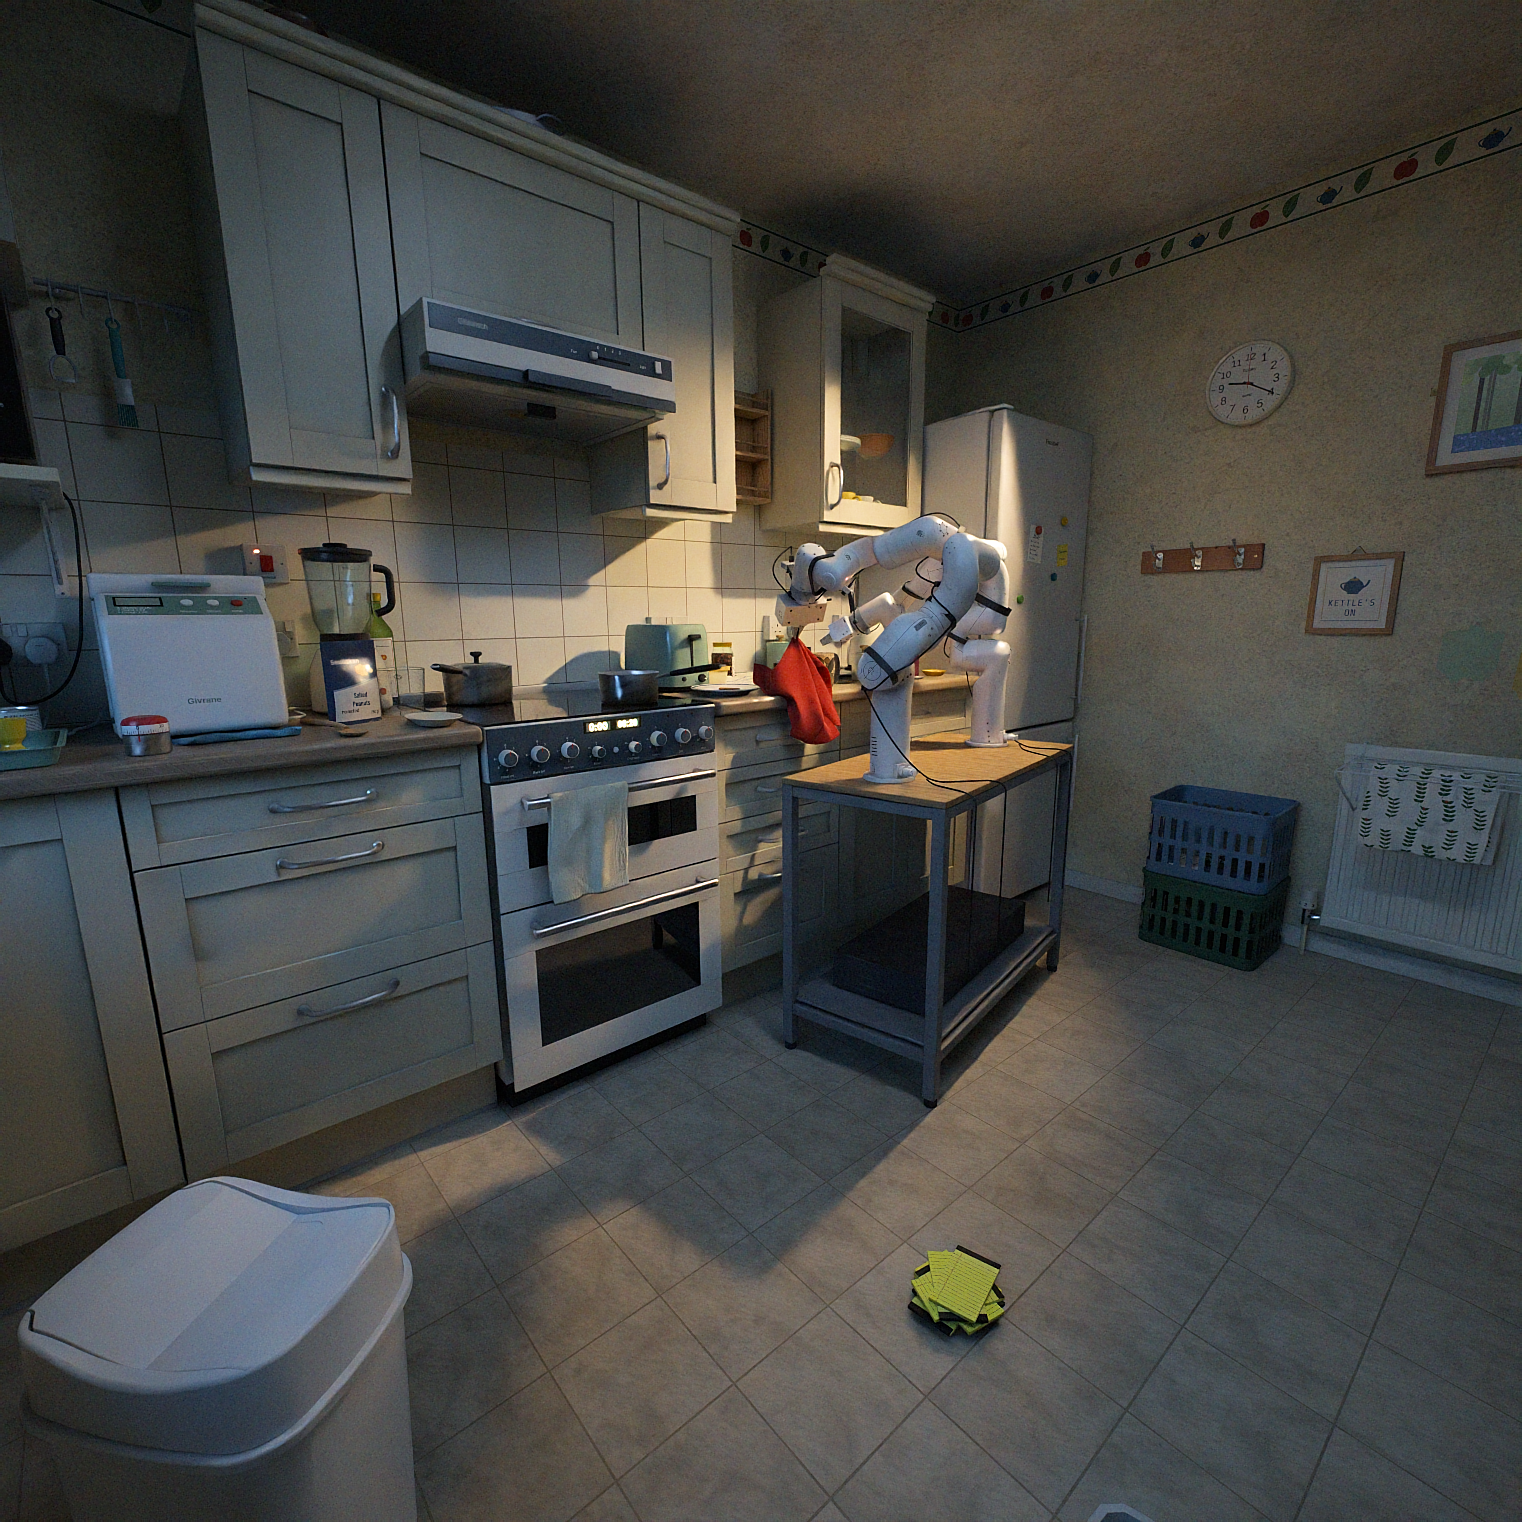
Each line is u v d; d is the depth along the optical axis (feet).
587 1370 3.811
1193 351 8.535
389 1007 5.063
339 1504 2.630
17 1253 4.143
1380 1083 6.055
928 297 8.435
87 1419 2.376
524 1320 4.086
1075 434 9.088
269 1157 4.891
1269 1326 4.010
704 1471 3.356
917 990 6.167
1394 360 7.274
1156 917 8.558
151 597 4.581
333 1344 2.534
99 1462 2.434
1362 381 7.472
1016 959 7.176
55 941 3.917
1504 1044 6.579
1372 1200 4.857
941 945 5.532
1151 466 9.026
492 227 5.561
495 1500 3.254
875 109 6.569
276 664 4.843
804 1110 5.795
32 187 4.769
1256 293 8.023
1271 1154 5.277
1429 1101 5.828
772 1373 3.787
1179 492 8.836
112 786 3.877
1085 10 5.511
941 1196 4.926
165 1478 2.390
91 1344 2.450
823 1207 4.845
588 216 6.007
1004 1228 4.665
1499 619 6.970
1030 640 9.095
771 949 7.300
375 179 5.028
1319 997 7.408
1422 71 6.170
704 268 6.744
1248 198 7.965
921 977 6.129
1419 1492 3.250
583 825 5.420
